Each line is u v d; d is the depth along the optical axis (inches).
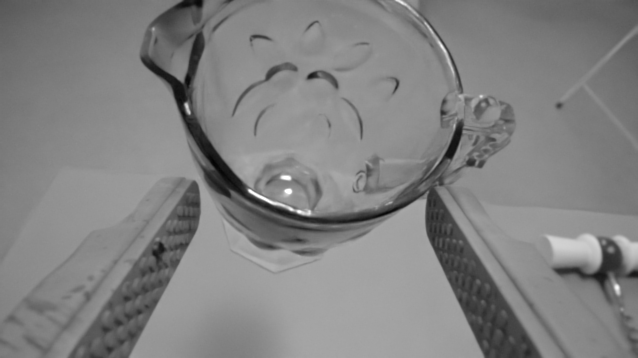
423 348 13.27
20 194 51.22
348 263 15.11
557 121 69.23
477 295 3.61
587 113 71.36
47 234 14.95
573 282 15.30
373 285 14.60
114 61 70.84
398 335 13.48
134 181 16.86
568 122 69.28
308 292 14.24
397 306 14.15
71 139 58.02
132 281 3.35
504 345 3.09
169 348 12.67
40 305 2.83
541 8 97.40
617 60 84.10
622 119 70.99
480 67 78.43
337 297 14.20
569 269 15.66
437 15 91.05
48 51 71.28
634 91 77.03
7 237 47.18
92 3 83.10
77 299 2.88
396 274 14.96
